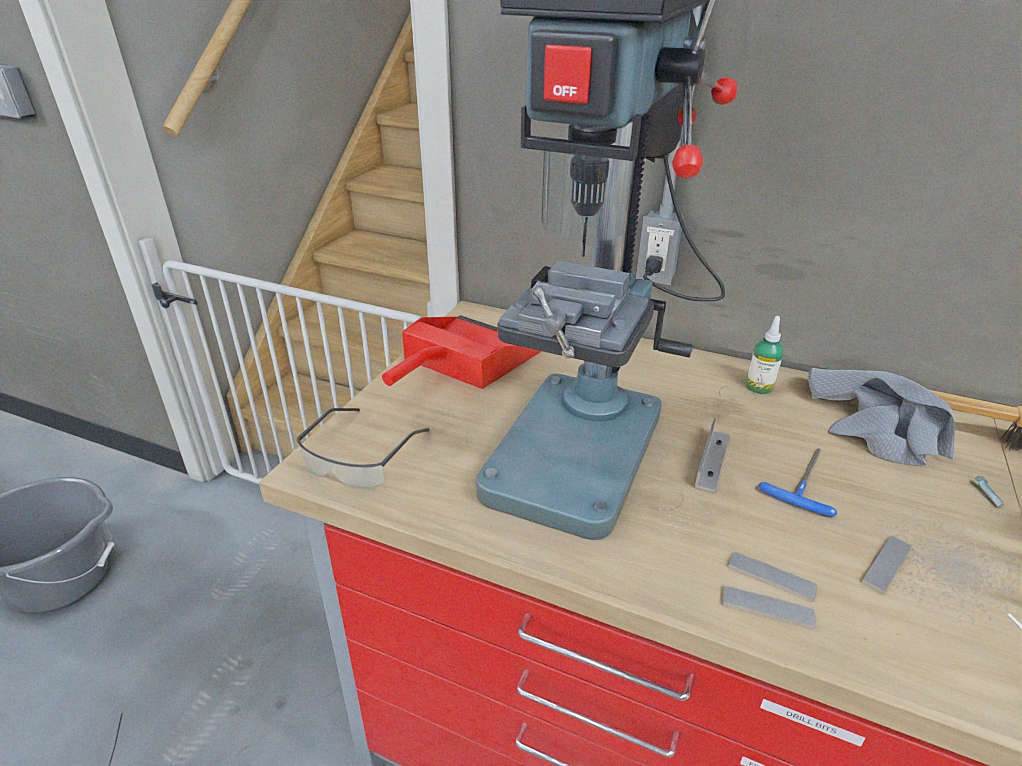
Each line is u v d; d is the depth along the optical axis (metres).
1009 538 0.887
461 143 1.275
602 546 0.865
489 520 0.902
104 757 1.525
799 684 0.731
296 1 2.190
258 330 2.355
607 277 0.843
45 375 2.352
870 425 1.044
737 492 0.953
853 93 0.988
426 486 0.957
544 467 0.942
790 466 1.002
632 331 0.806
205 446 2.217
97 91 1.642
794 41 0.984
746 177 1.103
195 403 2.116
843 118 1.008
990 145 0.956
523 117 0.698
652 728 0.928
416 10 1.168
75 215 1.844
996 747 0.667
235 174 2.112
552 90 0.631
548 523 0.887
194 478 2.285
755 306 1.207
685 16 0.781
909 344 1.135
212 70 1.851
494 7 1.127
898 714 0.696
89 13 1.588
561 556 0.850
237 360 2.302
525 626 0.893
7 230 2.003
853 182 1.045
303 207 2.435
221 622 1.817
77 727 1.582
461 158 1.291
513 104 1.196
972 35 0.905
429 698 1.142
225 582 1.928
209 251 2.084
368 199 2.587
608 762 1.017
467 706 1.103
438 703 1.138
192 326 2.065
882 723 0.711
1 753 1.535
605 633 0.865
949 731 0.680
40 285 2.082
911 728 0.699
